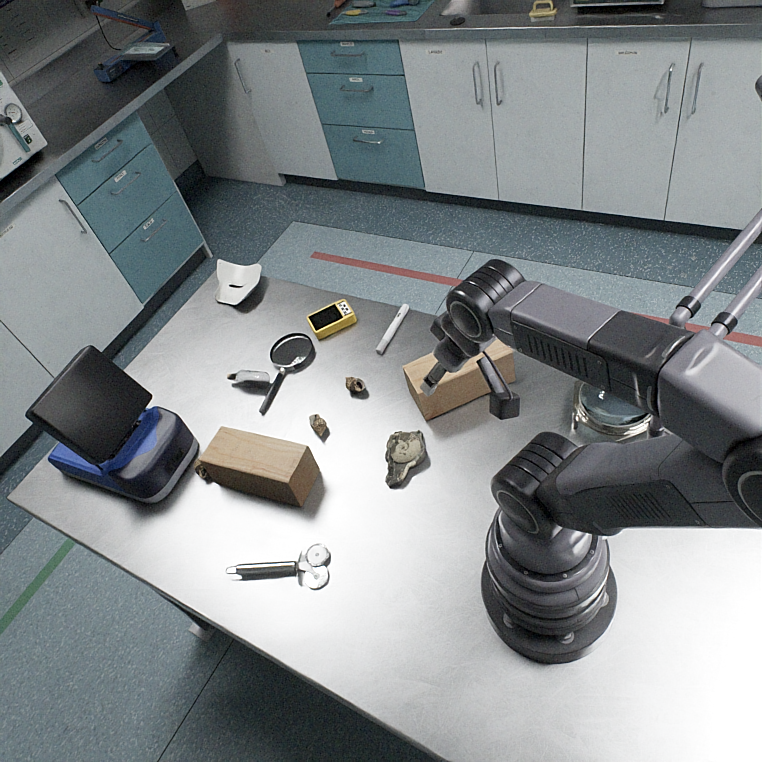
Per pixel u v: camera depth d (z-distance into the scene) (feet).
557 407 3.953
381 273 9.847
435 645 3.187
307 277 10.209
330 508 3.853
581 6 7.551
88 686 6.553
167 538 3.983
